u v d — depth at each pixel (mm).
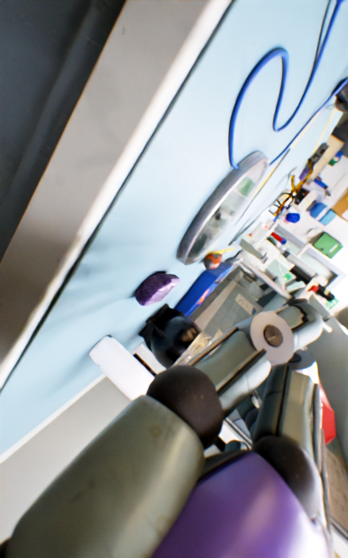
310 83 232
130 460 52
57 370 231
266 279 1078
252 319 83
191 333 420
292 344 83
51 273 133
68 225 125
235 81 134
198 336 422
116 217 133
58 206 126
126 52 105
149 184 136
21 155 222
